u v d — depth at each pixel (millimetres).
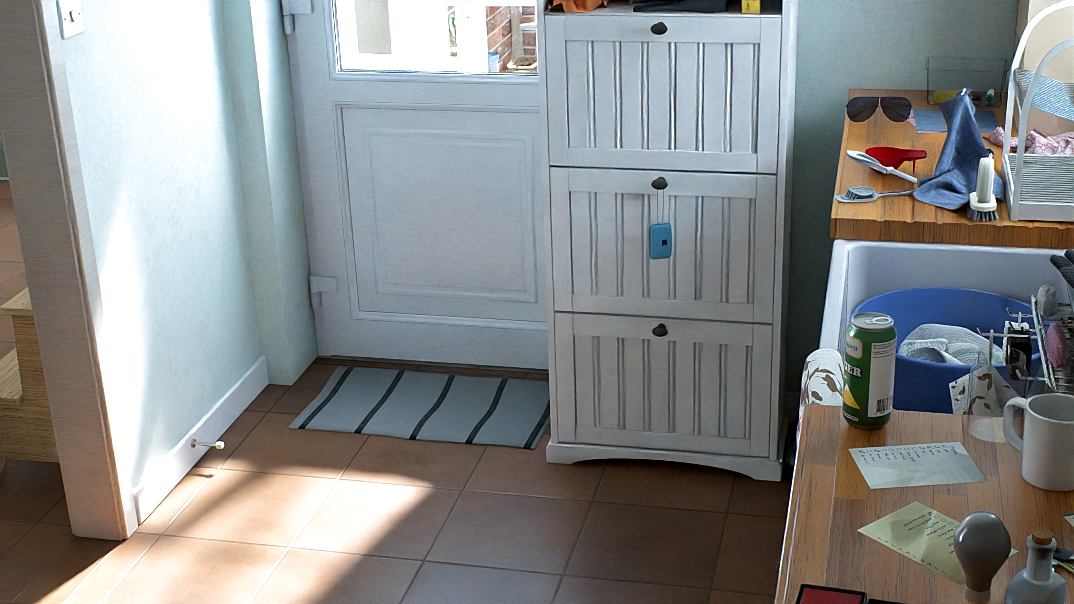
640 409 3737
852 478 1855
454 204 4223
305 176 4300
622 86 3428
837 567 1670
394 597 3291
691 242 3535
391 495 3713
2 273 5277
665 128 3442
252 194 4120
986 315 2706
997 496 1802
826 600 1584
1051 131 3202
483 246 4252
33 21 3078
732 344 3608
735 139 3414
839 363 2275
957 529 1570
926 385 2475
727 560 3384
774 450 3691
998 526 1546
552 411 3793
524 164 4131
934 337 2633
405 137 4183
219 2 3916
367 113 4184
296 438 4017
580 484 3731
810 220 3780
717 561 3383
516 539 3499
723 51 3343
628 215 3546
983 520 1549
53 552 3517
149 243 3614
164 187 3673
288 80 4182
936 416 2002
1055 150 3023
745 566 3358
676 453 3752
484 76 4054
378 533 3546
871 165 2799
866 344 1917
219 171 3973
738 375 3640
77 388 3412
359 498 3704
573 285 3649
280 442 3999
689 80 3386
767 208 3455
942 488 1824
